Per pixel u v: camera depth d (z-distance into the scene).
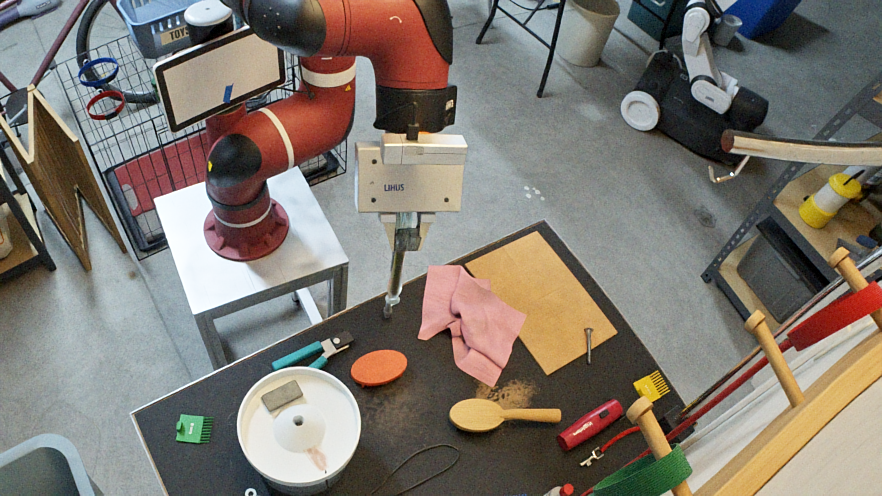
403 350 1.180
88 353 2.117
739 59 2.755
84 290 2.233
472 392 1.135
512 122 2.499
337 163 2.396
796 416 0.303
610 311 1.191
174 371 2.067
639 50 2.768
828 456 0.236
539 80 2.631
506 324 1.171
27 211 2.274
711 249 2.171
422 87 0.600
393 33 0.557
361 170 0.682
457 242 2.226
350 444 0.993
